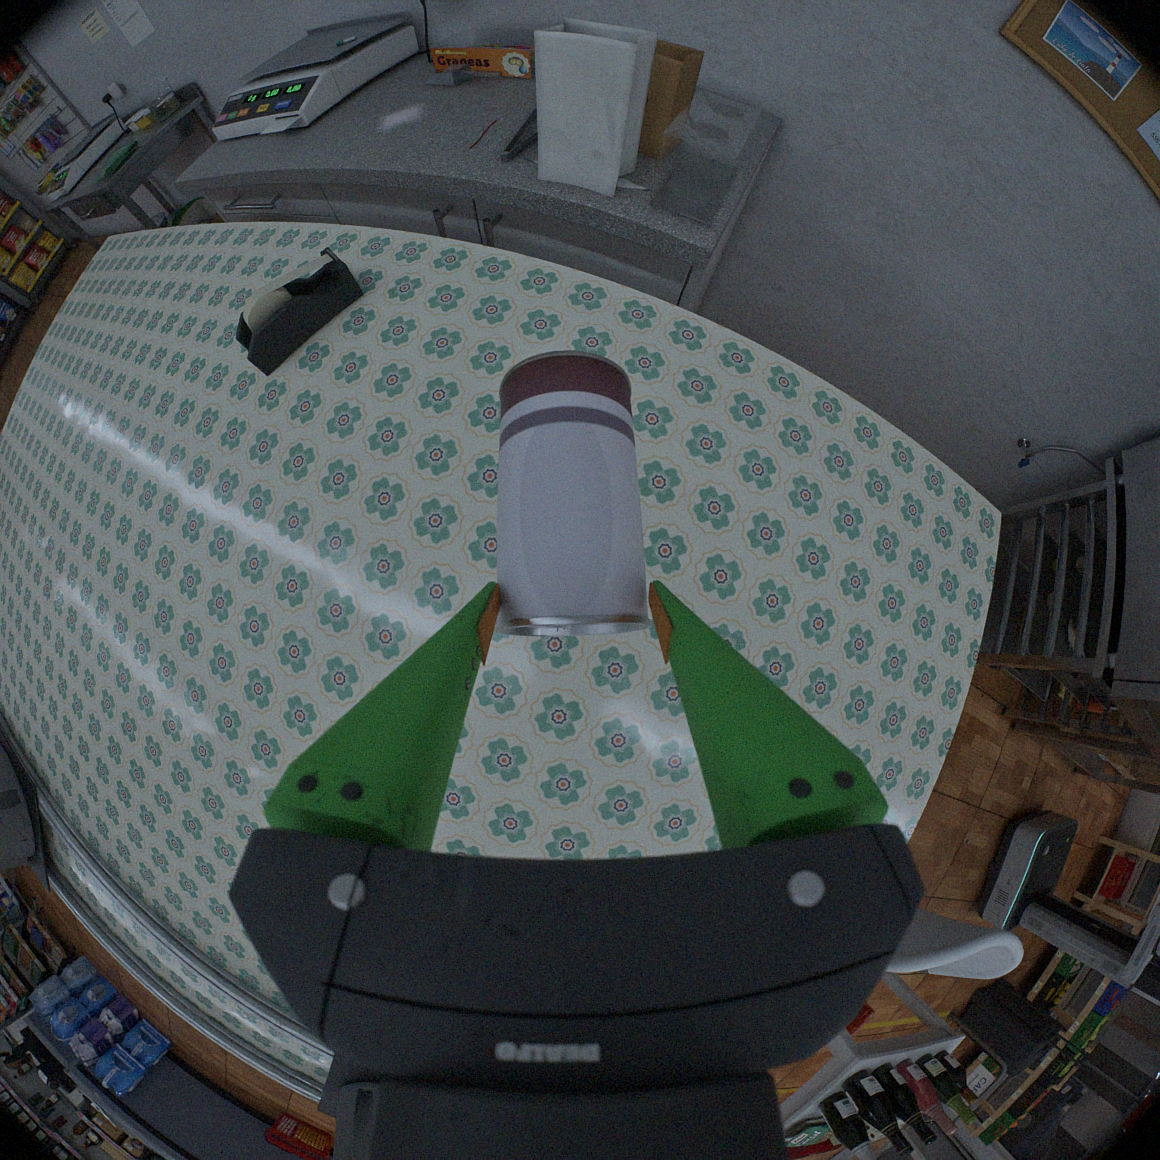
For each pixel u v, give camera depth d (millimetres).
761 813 68
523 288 411
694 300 600
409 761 81
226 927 341
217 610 375
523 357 404
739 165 435
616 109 288
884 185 481
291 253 411
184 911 338
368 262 411
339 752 79
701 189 426
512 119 432
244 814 358
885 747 386
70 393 386
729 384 409
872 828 55
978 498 414
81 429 383
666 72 283
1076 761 1045
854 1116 383
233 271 408
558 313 410
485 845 368
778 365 414
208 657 371
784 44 297
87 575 368
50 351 391
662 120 360
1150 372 306
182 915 336
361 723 88
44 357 390
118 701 359
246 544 381
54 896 967
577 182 413
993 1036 767
